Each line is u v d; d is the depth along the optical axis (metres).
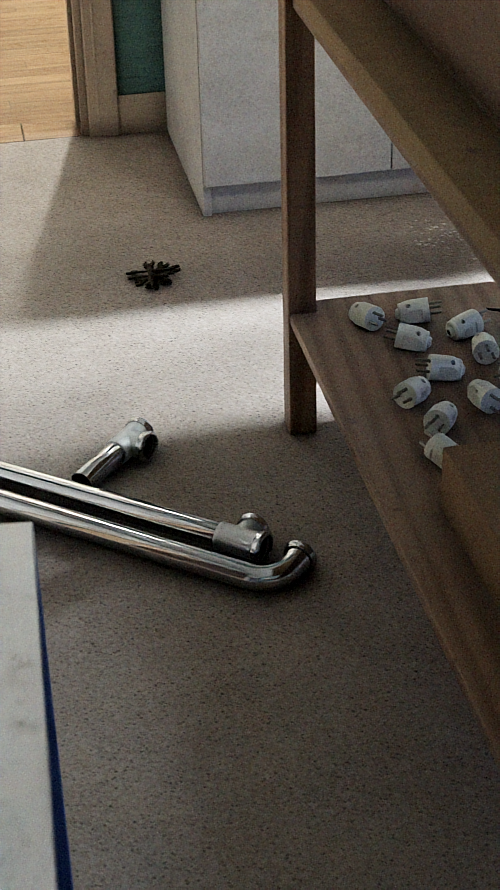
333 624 2.276
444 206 1.714
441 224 3.399
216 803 1.985
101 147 3.810
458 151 1.598
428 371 2.389
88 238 3.382
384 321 2.524
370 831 1.939
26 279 3.226
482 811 1.962
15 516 2.493
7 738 1.144
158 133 3.877
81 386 2.859
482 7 1.564
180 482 2.592
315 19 2.013
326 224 3.412
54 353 2.964
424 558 2.028
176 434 2.716
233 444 2.685
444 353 2.472
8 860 1.046
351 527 2.475
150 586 2.361
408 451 2.240
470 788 1.996
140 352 2.959
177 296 3.146
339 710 2.124
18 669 1.208
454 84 1.760
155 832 1.946
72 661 2.221
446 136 1.632
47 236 3.396
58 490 2.518
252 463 2.634
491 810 1.963
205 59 3.268
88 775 2.032
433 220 3.417
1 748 1.136
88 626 2.286
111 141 3.841
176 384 2.857
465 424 2.296
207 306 3.107
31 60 4.354
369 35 1.908
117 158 3.750
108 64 3.783
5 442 2.707
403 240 3.337
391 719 2.106
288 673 2.189
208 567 2.349
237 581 2.331
